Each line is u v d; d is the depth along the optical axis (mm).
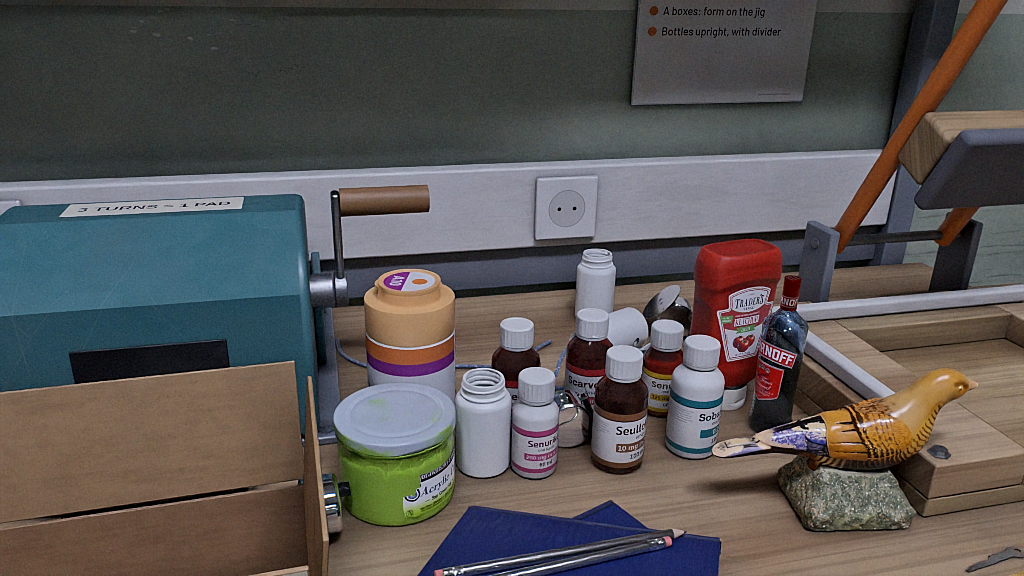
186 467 504
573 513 635
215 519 519
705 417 690
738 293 738
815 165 1114
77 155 921
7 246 646
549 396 653
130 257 657
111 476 492
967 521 636
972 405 709
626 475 684
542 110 1037
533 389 647
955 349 888
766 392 731
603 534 570
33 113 894
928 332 885
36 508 483
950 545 609
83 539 498
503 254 1064
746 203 1110
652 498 655
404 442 589
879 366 777
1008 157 739
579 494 658
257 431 512
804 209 1137
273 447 517
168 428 496
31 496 481
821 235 898
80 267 644
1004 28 1163
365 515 616
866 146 1180
